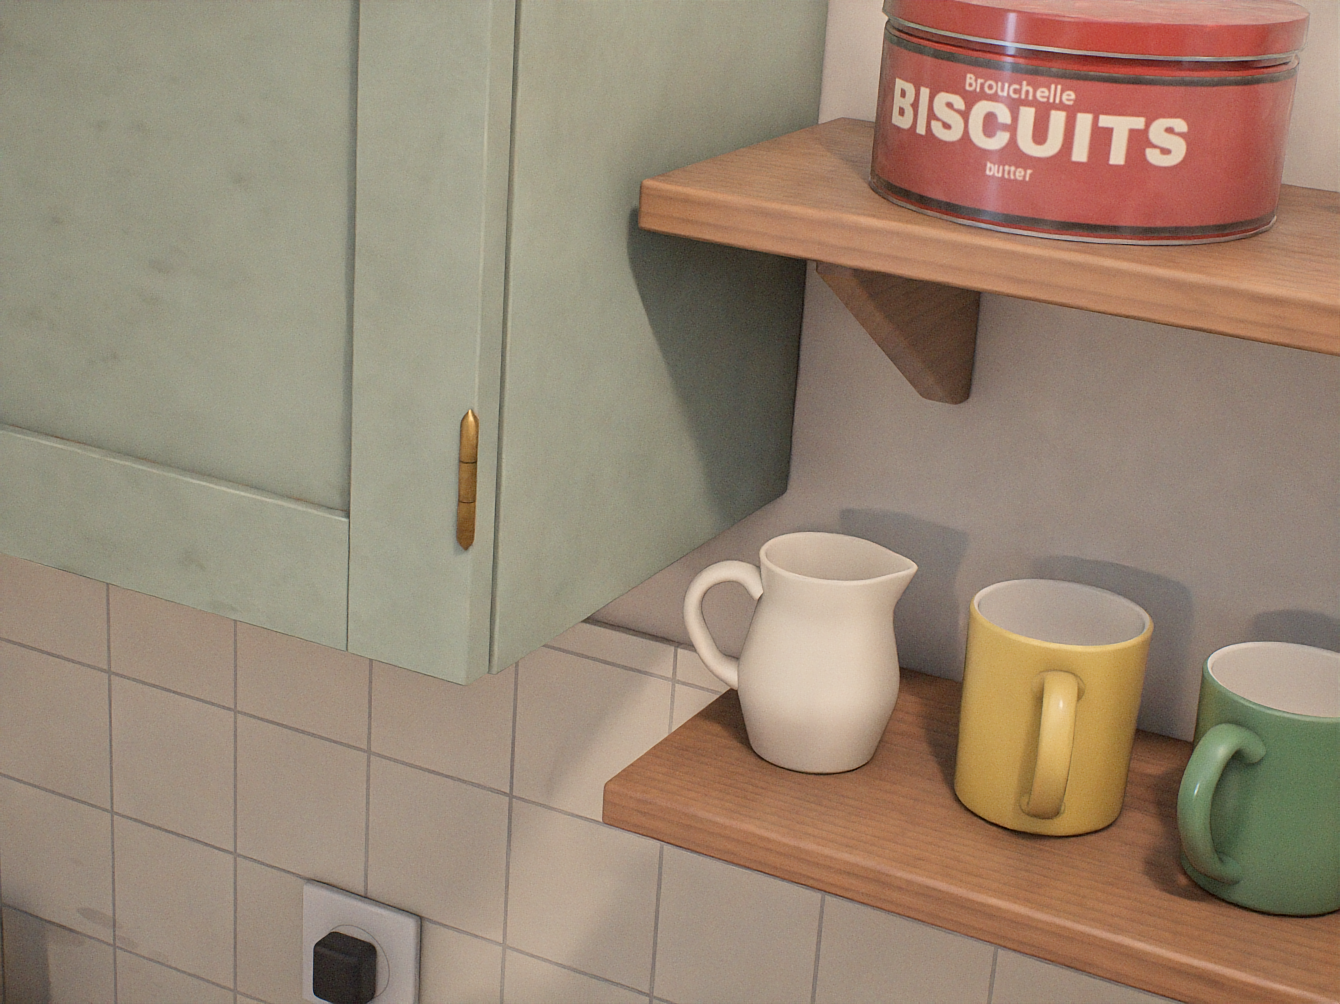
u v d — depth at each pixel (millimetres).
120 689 1464
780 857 1016
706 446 1100
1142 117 880
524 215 900
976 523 1159
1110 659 997
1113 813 1036
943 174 914
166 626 1430
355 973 1391
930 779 1076
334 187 916
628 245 984
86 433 1015
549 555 980
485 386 905
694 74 1005
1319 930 964
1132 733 1029
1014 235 901
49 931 1559
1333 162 1028
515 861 1349
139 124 954
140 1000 1535
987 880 987
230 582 989
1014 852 1012
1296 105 1029
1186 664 1127
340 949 1395
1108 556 1131
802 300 1167
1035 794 991
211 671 1423
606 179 954
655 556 1075
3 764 1535
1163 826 1045
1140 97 877
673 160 1005
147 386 991
